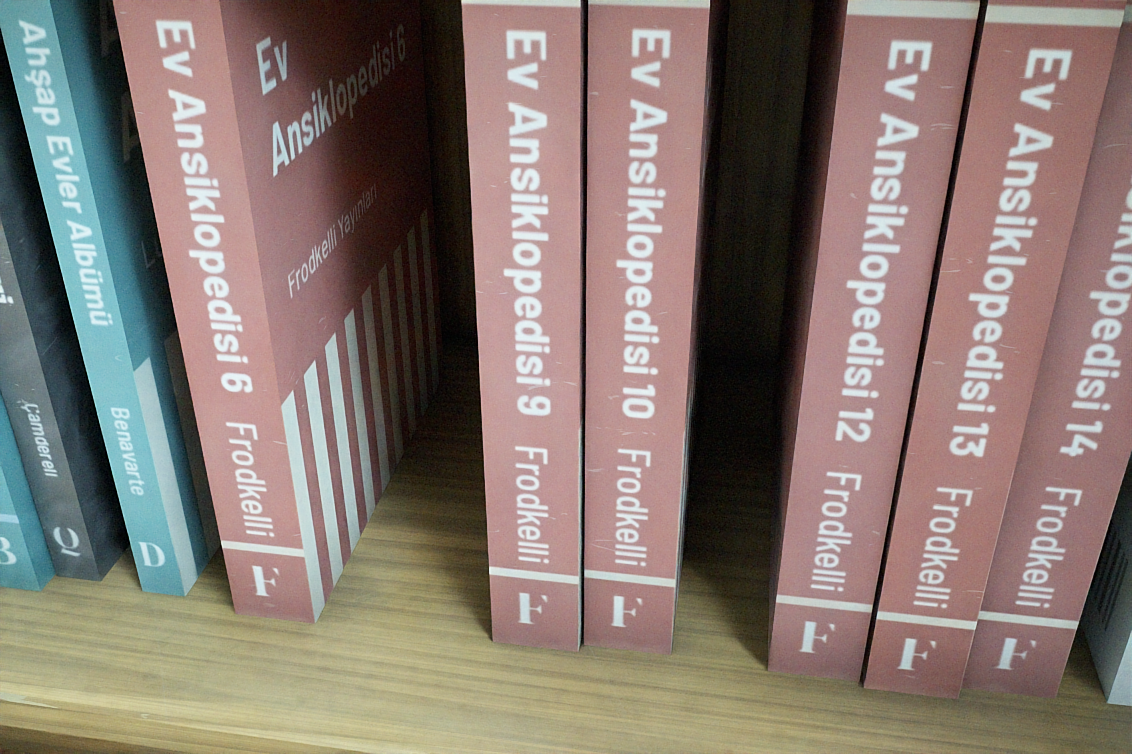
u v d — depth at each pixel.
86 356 0.409
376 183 0.479
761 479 0.532
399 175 0.510
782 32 0.540
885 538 0.395
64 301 0.430
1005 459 0.359
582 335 0.371
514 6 0.314
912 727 0.401
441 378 0.613
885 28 0.302
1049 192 0.314
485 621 0.450
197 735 0.407
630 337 0.366
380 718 0.406
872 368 0.354
